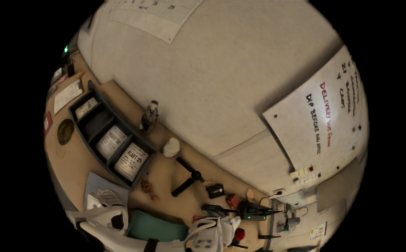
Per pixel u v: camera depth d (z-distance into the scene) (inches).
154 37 7.17
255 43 5.93
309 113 6.99
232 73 8.63
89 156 6.10
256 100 9.65
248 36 5.67
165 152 13.19
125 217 4.07
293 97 6.97
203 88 10.58
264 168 16.94
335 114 4.76
